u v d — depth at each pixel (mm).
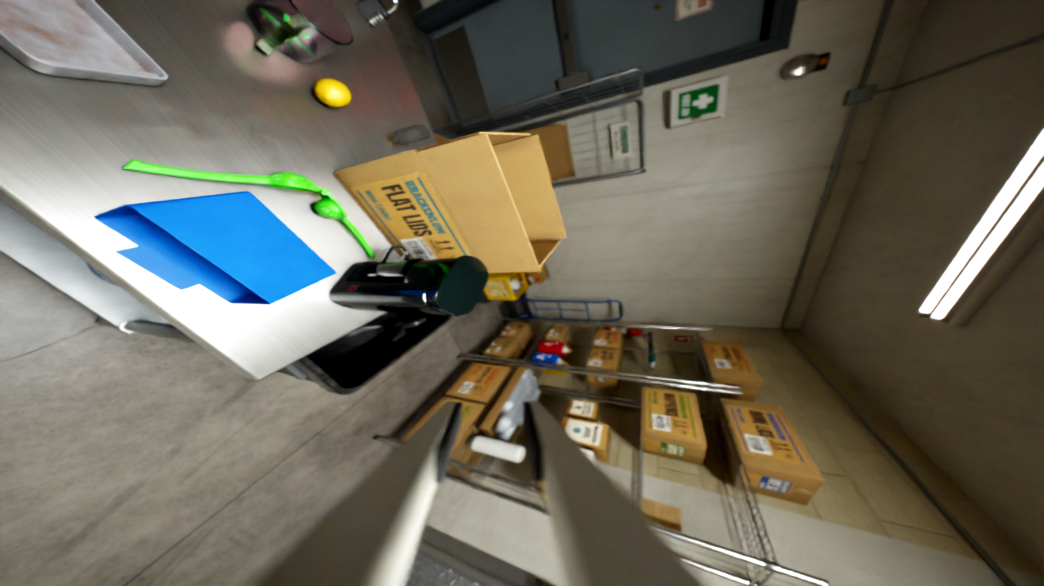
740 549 1148
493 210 479
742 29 1590
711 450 1566
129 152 318
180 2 358
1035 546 995
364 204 560
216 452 1024
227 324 387
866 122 1593
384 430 1665
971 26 1126
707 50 1685
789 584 1035
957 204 1202
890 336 1562
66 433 764
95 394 805
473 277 478
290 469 1229
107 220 302
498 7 1880
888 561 1053
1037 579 960
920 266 1375
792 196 1918
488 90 2212
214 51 385
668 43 1721
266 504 1150
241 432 1088
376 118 616
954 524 1116
